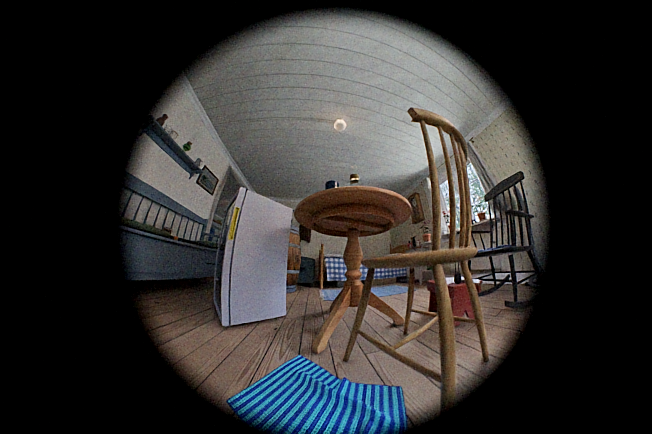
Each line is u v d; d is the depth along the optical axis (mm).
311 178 2566
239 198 666
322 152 1892
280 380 230
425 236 1882
